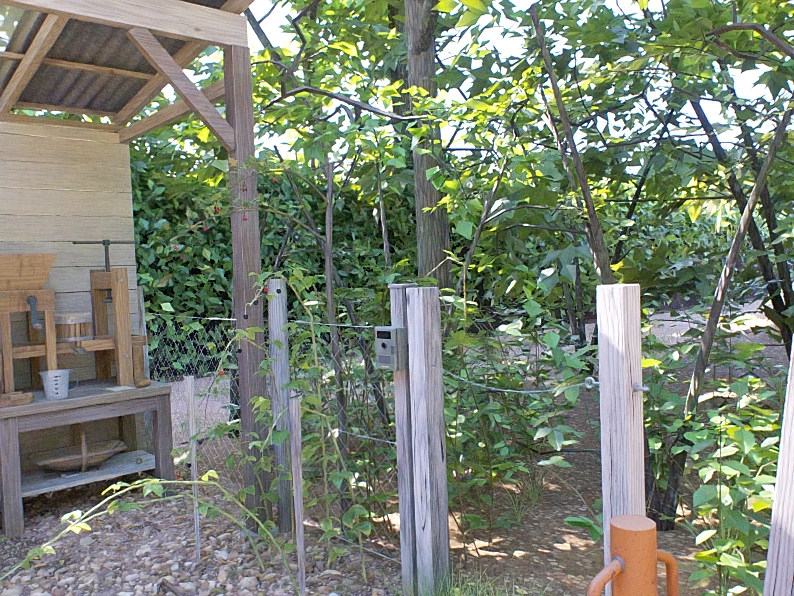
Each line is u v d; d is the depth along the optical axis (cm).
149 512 348.4
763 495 219.6
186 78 289.5
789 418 138.8
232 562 279.0
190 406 277.2
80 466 358.2
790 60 280.3
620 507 168.9
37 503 369.5
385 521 300.1
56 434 392.3
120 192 416.8
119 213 414.7
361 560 280.3
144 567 284.5
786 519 140.3
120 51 350.5
